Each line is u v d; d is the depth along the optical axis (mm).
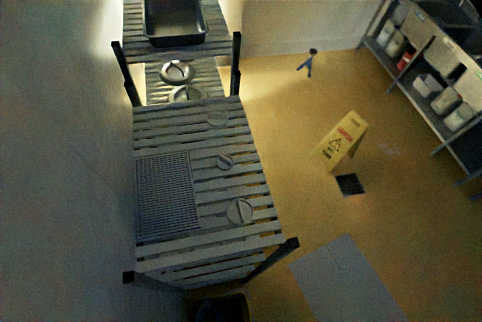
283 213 2219
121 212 818
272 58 3350
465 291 1950
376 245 2112
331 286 1920
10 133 364
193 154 898
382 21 3303
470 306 1890
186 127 960
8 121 363
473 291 1950
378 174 2484
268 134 2671
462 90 2255
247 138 948
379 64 3415
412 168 2544
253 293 1875
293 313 1820
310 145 2626
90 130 668
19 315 321
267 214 796
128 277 596
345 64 3371
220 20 1107
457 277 2005
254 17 2900
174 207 783
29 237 369
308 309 1838
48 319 379
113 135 865
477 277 2009
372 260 2046
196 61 1568
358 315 1826
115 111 935
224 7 2541
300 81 3140
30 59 441
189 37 956
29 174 393
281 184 2368
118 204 801
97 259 585
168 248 726
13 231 339
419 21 2543
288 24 3068
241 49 3225
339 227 2179
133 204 980
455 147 2435
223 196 820
